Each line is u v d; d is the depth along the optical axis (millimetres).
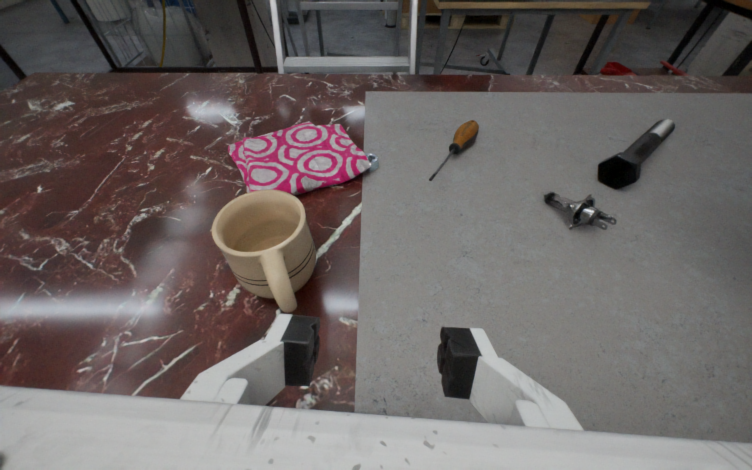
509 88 672
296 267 296
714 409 269
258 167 456
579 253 379
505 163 496
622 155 433
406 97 640
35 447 53
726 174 480
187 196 443
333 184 449
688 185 463
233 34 1911
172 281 351
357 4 1222
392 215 419
